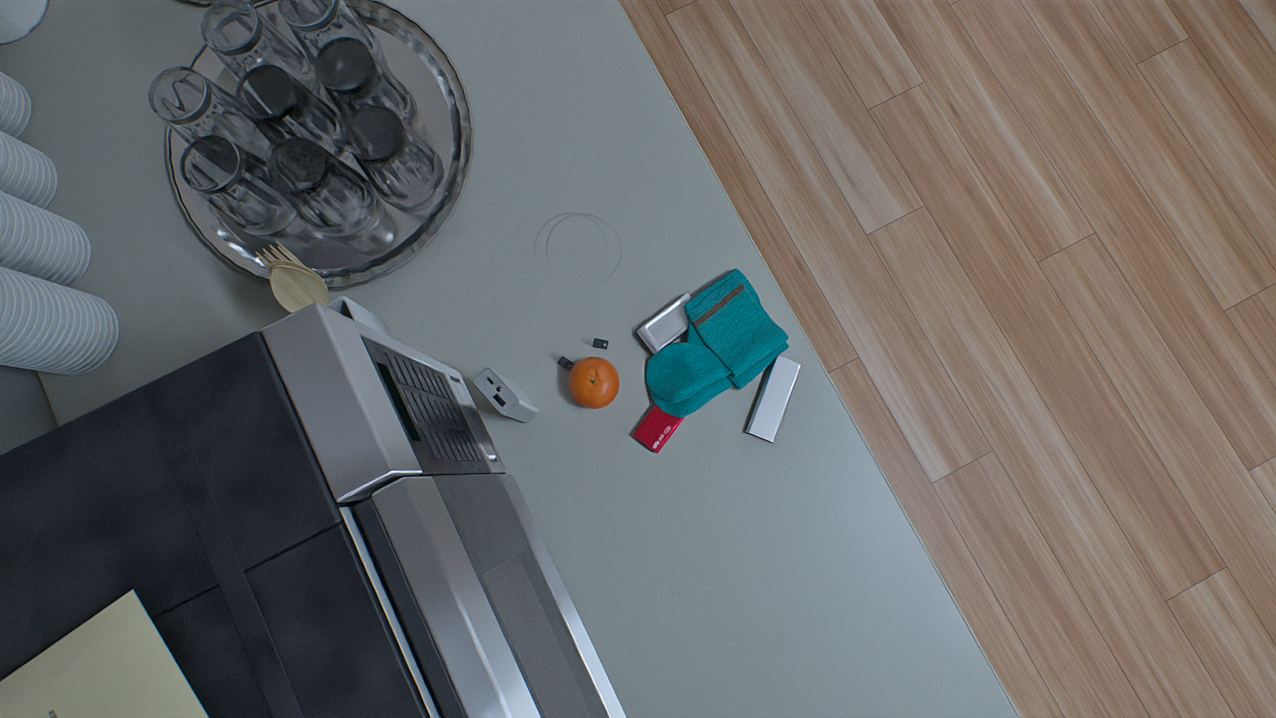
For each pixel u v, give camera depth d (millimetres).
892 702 685
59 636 386
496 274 753
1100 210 1552
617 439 725
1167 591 1426
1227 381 1492
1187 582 1429
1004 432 1477
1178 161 1569
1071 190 1559
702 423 728
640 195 766
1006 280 1528
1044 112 1588
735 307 731
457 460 548
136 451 401
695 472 720
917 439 1475
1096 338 1507
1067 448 1471
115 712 366
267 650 384
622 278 752
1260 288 1524
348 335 440
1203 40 1615
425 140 773
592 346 737
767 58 1610
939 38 1617
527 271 753
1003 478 1462
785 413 729
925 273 1531
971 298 1522
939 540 1443
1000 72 1603
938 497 1456
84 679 369
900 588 702
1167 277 1528
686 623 697
